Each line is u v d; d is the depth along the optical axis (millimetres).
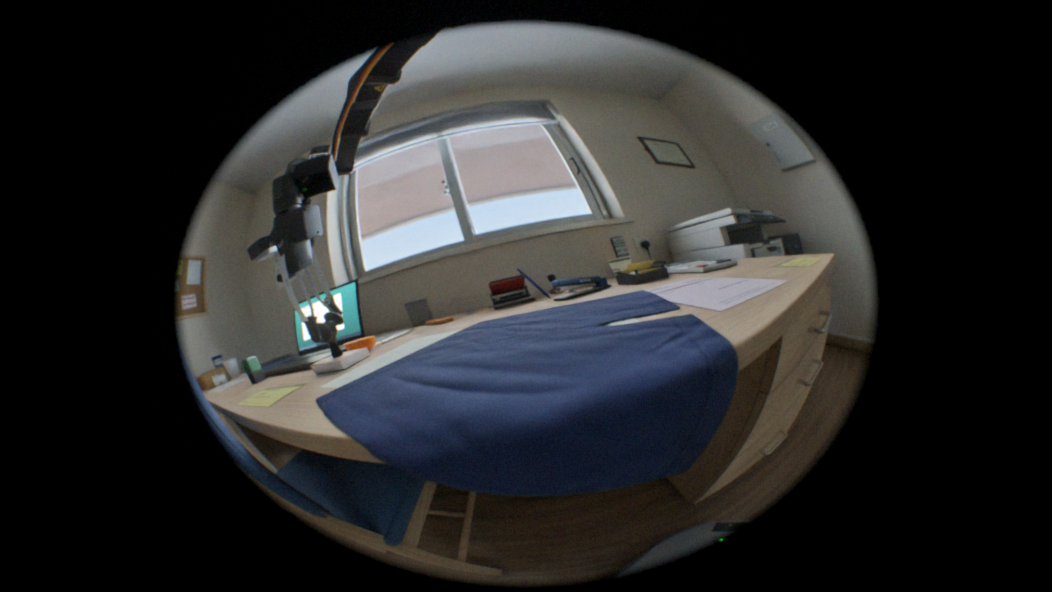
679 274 439
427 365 186
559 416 76
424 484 236
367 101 82
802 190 324
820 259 134
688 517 158
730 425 190
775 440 197
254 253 131
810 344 146
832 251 295
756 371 158
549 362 136
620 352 122
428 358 212
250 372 185
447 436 73
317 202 686
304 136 424
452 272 803
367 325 792
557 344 170
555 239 822
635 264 456
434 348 257
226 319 434
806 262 154
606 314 231
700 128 698
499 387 115
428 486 256
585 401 81
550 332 214
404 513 135
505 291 678
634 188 824
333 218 762
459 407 96
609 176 808
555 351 155
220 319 379
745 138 445
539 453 65
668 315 173
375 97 83
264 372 246
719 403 68
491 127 761
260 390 147
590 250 838
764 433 158
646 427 67
